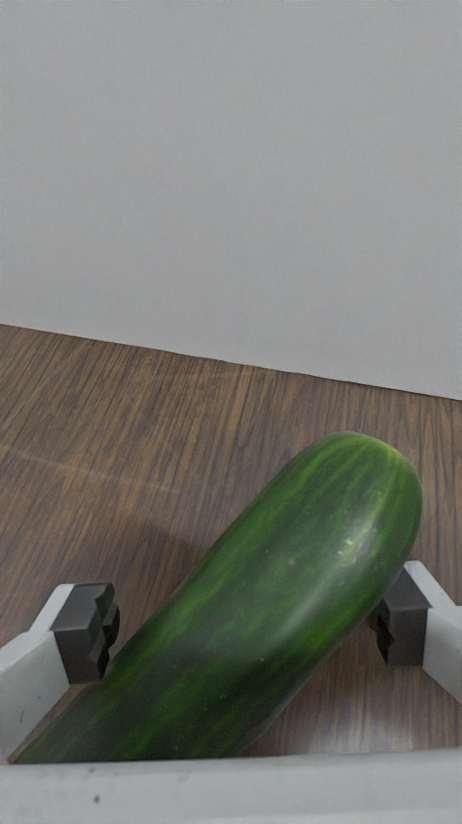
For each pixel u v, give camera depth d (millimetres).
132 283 178
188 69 96
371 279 139
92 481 187
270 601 71
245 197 123
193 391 208
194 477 182
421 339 159
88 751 77
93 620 83
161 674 76
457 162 98
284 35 85
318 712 132
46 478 190
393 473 72
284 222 128
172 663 76
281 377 207
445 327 149
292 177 113
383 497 69
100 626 86
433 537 157
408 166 102
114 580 162
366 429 186
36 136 124
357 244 127
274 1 80
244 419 196
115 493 182
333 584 68
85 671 83
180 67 96
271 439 189
